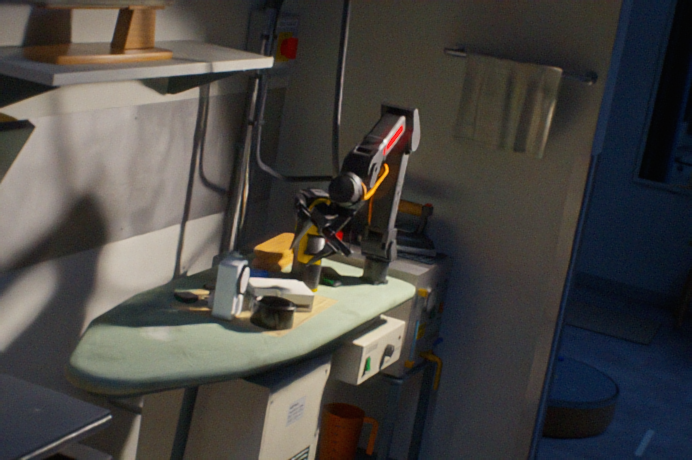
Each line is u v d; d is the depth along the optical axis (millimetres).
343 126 3860
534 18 3588
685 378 6095
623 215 7308
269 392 2885
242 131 3690
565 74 3492
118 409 3472
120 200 3227
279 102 3885
